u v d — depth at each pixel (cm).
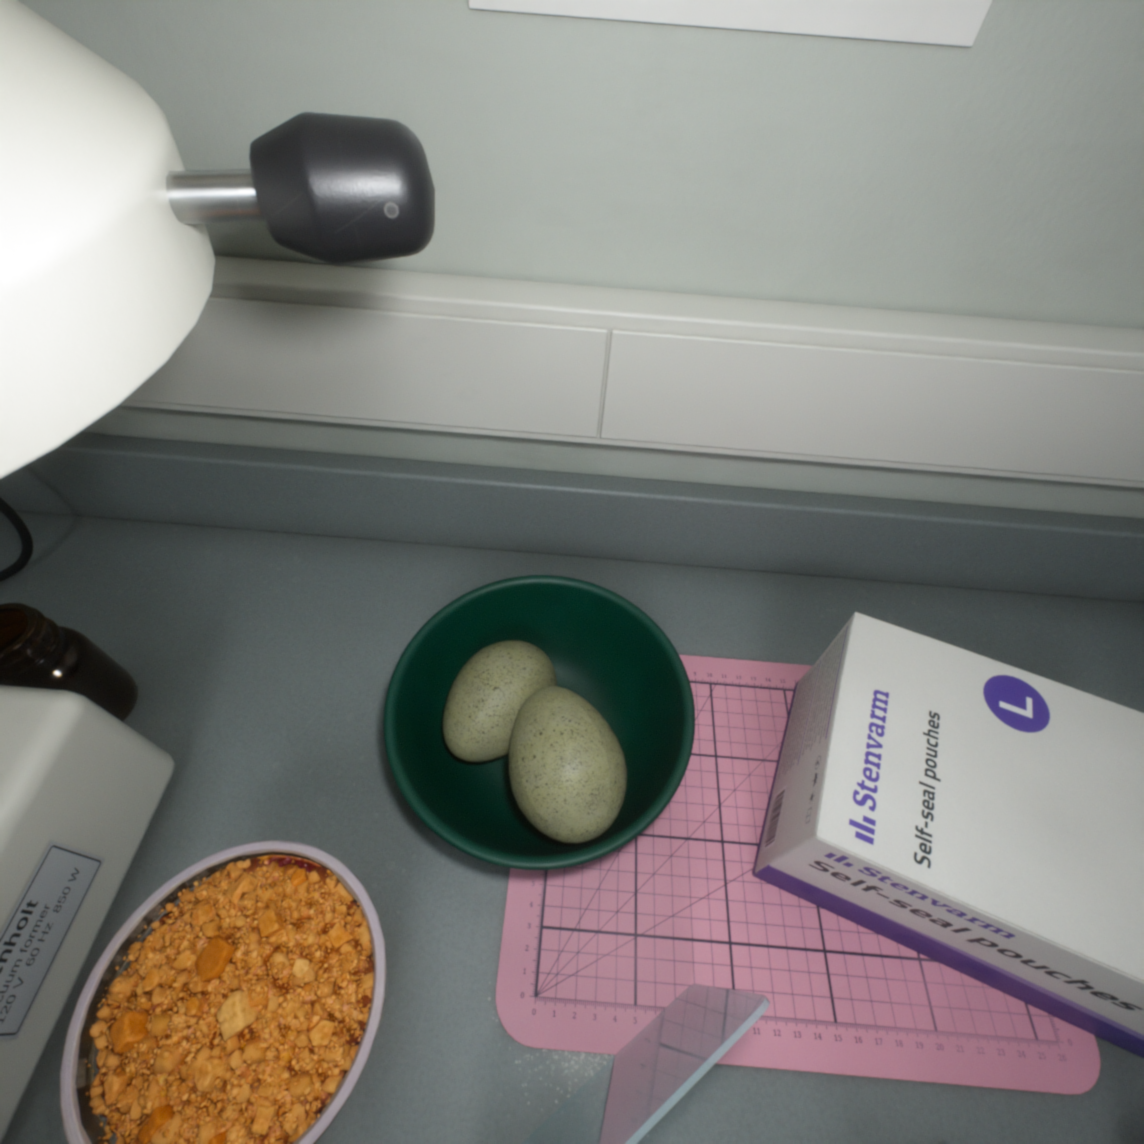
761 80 23.8
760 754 37.5
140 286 12.1
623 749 36.2
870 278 29.7
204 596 42.9
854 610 44.7
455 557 45.9
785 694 40.0
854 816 26.3
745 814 35.3
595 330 29.8
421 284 30.0
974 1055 29.1
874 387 31.3
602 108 24.9
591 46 23.3
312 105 25.5
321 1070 21.1
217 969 21.5
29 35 11.6
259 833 33.8
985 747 28.5
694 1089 28.1
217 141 26.8
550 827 28.0
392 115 25.6
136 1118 19.8
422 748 33.4
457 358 31.6
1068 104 23.8
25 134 10.4
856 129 24.9
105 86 12.6
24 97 10.7
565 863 27.4
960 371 30.2
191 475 41.9
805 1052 28.9
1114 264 28.4
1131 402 31.0
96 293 11.2
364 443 41.0
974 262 28.8
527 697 32.8
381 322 30.2
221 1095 20.1
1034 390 30.8
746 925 31.9
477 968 30.5
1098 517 41.0
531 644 35.9
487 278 30.6
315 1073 21.1
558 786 27.4
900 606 45.1
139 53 24.5
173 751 36.3
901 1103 28.1
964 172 25.8
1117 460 34.0
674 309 29.7
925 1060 28.9
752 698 39.8
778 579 46.1
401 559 45.6
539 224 28.7
